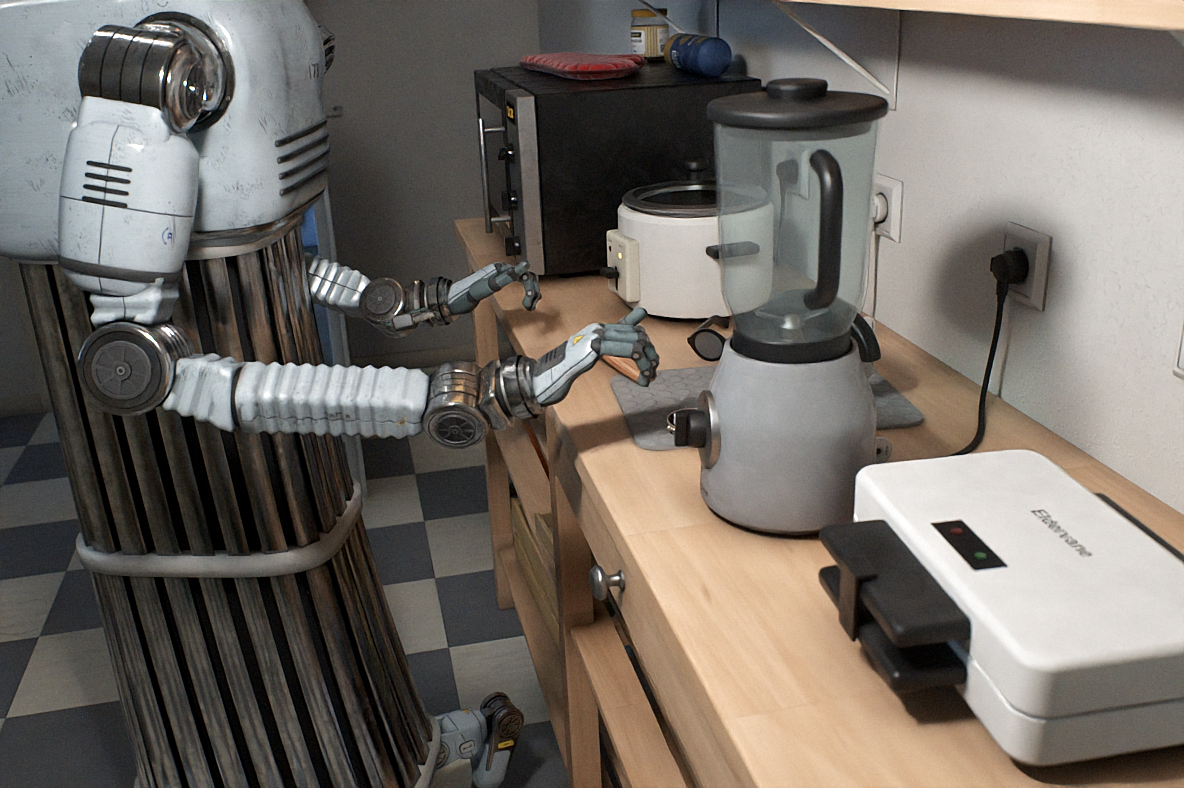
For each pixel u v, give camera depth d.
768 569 0.935
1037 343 1.186
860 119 0.856
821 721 0.747
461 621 2.505
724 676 0.799
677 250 1.504
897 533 0.823
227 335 1.277
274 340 1.337
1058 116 1.103
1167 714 0.674
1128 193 1.017
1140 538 0.778
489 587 2.636
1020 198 1.184
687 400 1.283
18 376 3.785
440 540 2.862
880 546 0.806
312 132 1.314
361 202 3.836
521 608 2.251
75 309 1.271
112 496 1.361
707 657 0.822
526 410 1.084
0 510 3.135
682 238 1.496
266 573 1.380
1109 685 0.658
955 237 1.323
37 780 2.058
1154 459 1.026
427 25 3.678
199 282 1.272
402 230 3.902
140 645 1.451
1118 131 1.020
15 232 1.208
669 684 0.947
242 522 1.385
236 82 1.140
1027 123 1.155
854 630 0.776
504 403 1.089
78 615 2.595
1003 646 0.675
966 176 1.283
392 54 3.687
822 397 0.939
